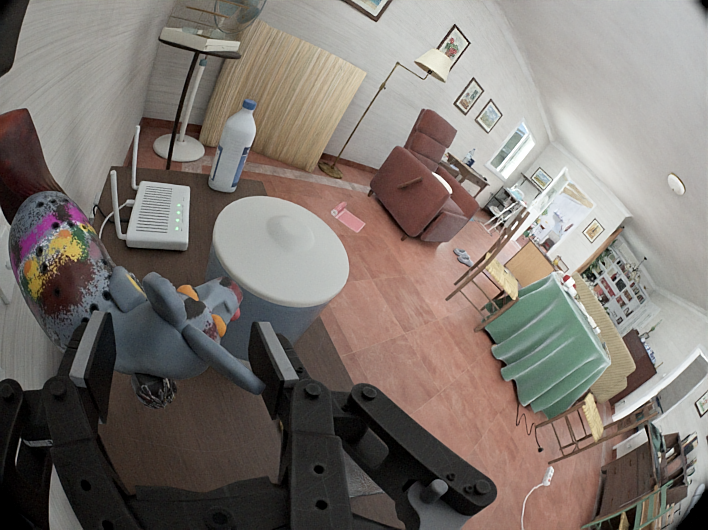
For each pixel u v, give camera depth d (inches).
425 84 95.20
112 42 12.94
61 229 2.54
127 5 11.27
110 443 6.74
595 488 40.59
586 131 111.31
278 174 77.10
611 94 58.28
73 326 2.39
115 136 28.60
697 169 29.84
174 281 15.93
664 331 102.38
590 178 166.16
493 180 193.48
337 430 2.88
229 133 21.04
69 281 2.46
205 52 26.88
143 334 2.94
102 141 21.88
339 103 75.38
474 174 130.27
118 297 3.10
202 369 3.50
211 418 11.40
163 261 16.35
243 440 11.45
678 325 85.85
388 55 78.28
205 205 22.67
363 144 108.24
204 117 67.28
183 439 9.60
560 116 129.54
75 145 13.20
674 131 33.69
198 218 21.12
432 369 53.08
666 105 30.22
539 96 128.05
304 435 2.03
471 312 80.47
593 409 45.95
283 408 2.94
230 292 4.65
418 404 44.31
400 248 84.55
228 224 10.35
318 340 19.46
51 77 5.47
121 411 8.41
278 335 4.09
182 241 17.16
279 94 69.05
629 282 194.57
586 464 49.87
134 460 7.02
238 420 12.19
